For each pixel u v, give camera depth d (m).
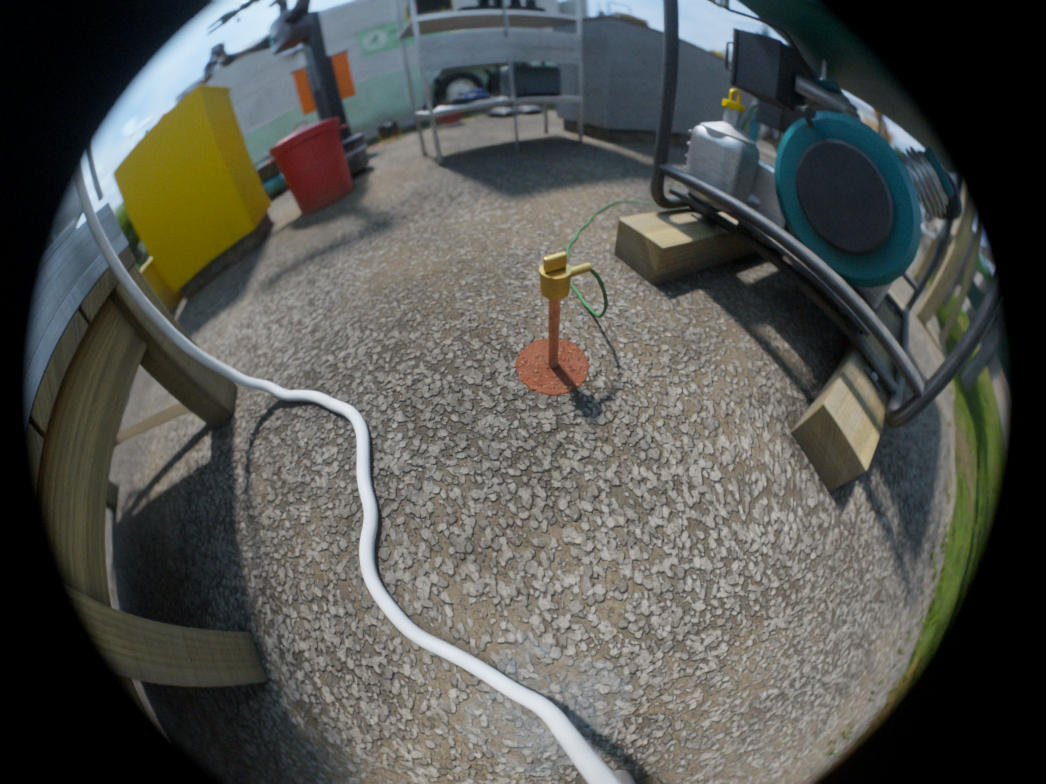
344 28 1.316
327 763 0.128
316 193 1.063
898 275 0.190
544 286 0.347
